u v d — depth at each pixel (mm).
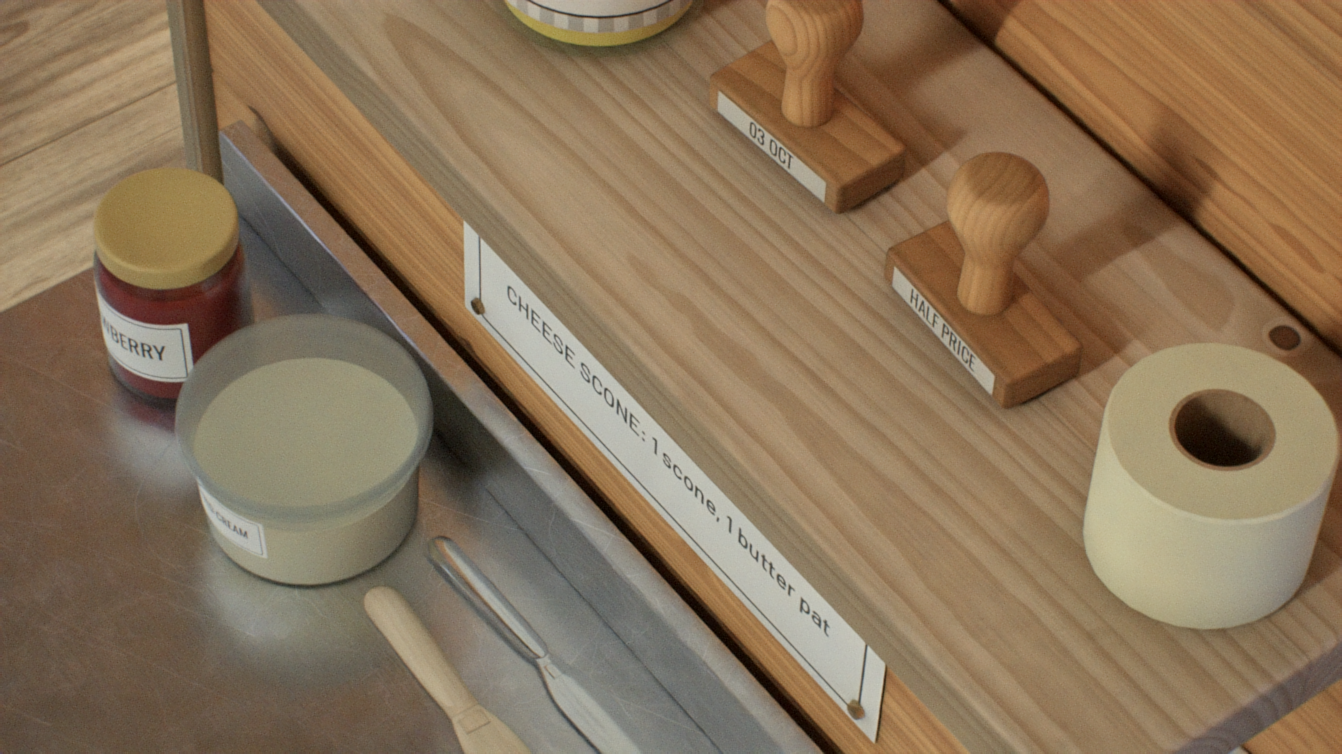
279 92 1645
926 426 980
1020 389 975
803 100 1024
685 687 1499
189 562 1561
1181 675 926
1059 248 1026
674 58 1075
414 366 1594
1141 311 1010
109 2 3077
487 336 1569
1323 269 994
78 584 1552
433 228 1562
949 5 1098
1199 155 1020
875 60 1076
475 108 1058
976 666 926
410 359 1594
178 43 1696
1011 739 912
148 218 1569
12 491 1585
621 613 1521
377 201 1605
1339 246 982
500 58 1073
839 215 1033
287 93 1637
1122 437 915
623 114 1058
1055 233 1030
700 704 1494
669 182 1040
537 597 1553
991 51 1080
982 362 978
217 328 1589
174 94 3004
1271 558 914
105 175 2939
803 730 1477
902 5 1092
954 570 947
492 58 1073
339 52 1079
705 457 990
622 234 1026
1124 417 920
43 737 1498
